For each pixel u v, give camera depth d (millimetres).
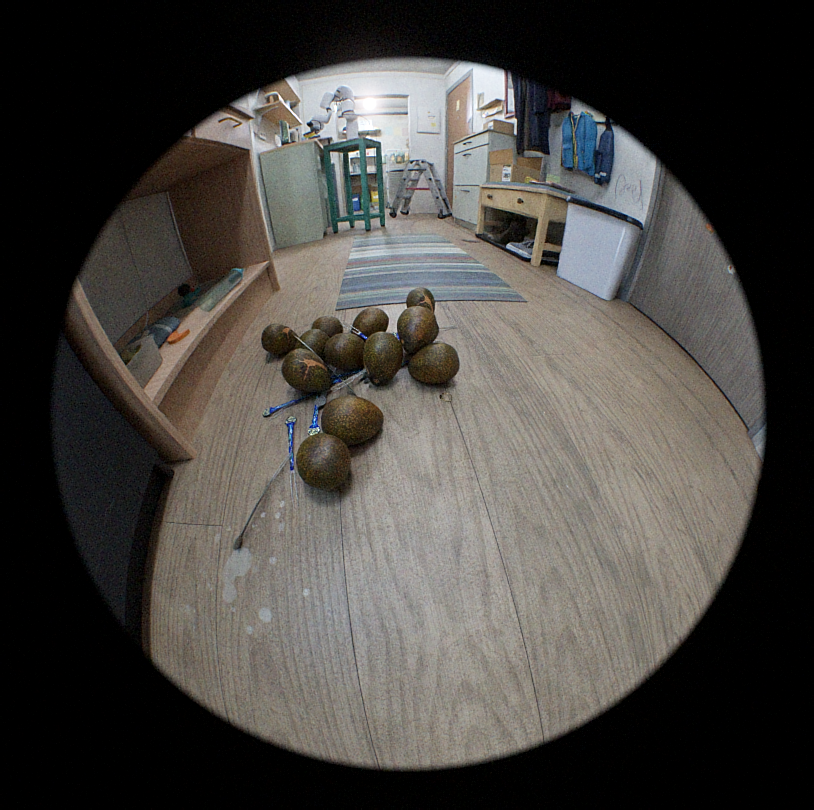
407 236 1480
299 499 323
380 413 372
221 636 181
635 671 117
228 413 432
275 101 709
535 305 723
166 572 220
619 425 393
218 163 400
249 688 140
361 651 196
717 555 175
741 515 195
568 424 399
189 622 180
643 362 541
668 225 479
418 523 303
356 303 706
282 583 244
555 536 276
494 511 309
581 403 433
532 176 1007
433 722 132
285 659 178
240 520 295
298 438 392
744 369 337
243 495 322
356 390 462
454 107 1535
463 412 423
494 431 395
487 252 1202
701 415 398
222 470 348
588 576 232
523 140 907
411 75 1255
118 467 196
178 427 349
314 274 967
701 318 498
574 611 205
